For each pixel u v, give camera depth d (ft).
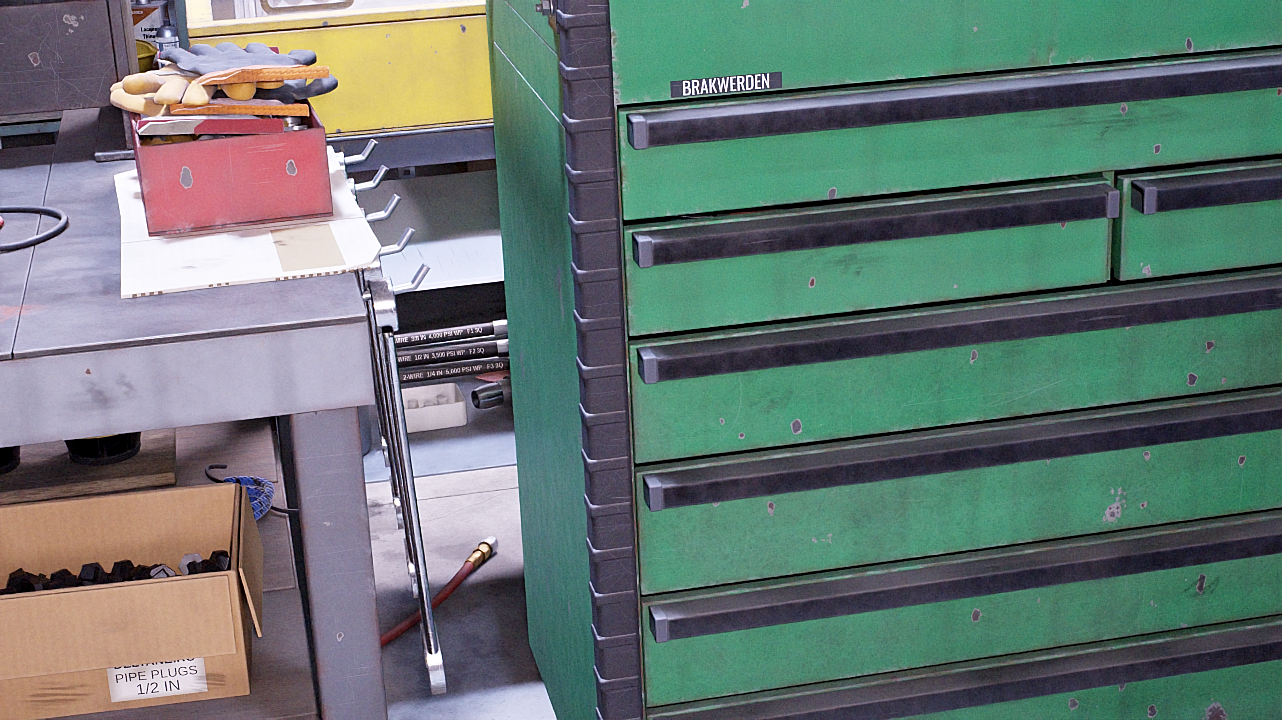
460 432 8.818
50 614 5.176
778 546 6.339
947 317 6.158
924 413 6.296
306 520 4.949
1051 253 6.210
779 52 5.807
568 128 5.727
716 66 5.780
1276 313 6.450
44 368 4.650
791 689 6.558
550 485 7.141
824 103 5.813
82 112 6.937
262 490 6.500
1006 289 6.217
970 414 6.332
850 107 5.812
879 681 6.586
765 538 6.320
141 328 4.737
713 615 6.260
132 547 5.790
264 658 5.555
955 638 6.591
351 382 4.820
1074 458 6.465
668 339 6.050
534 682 9.136
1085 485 6.507
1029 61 5.995
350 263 5.111
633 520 6.176
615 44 5.696
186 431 7.174
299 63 5.597
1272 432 6.593
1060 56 6.011
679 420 6.125
